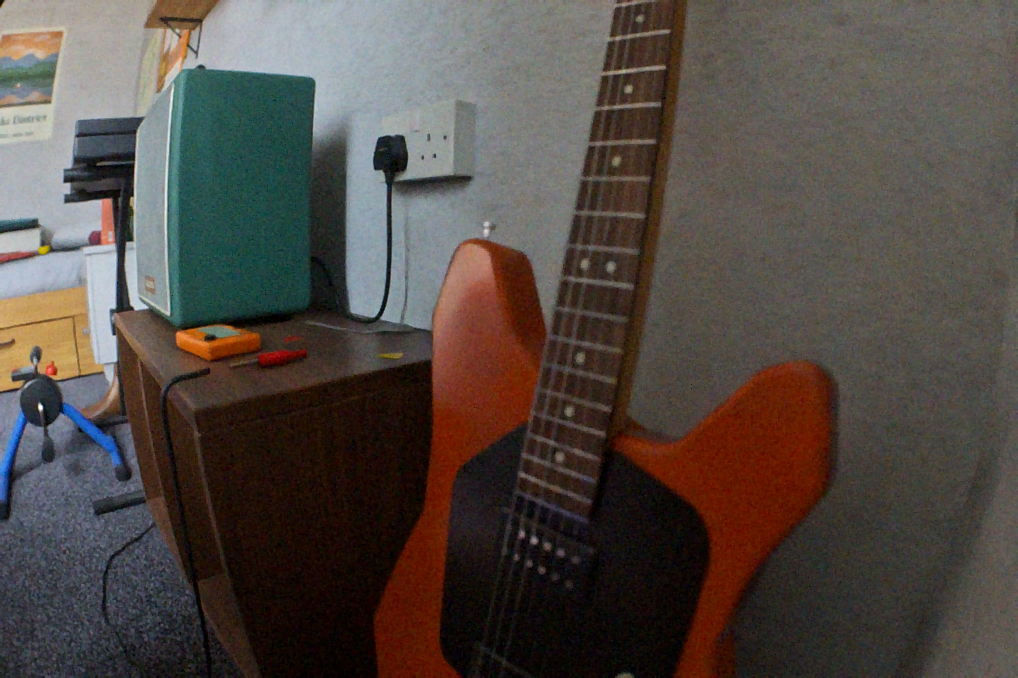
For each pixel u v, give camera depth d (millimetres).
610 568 296
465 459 378
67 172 735
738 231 415
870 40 308
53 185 2128
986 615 154
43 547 709
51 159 2078
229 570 383
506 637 338
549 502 327
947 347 314
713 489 266
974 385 302
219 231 582
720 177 417
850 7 311
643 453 294
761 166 392
